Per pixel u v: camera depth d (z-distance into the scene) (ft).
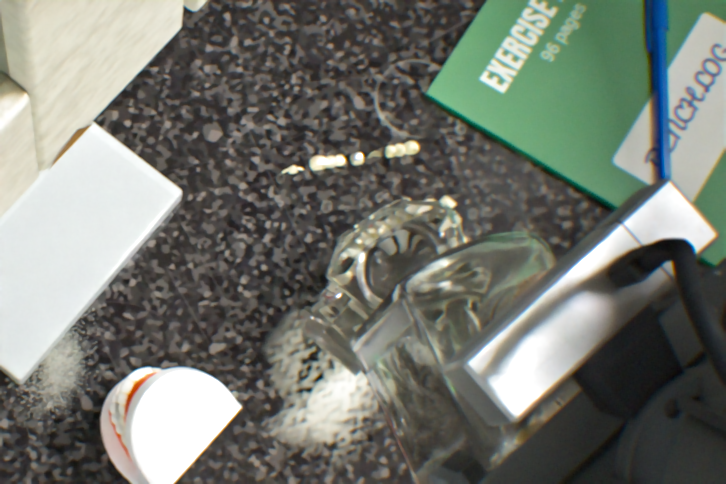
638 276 1.736
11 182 1.427
